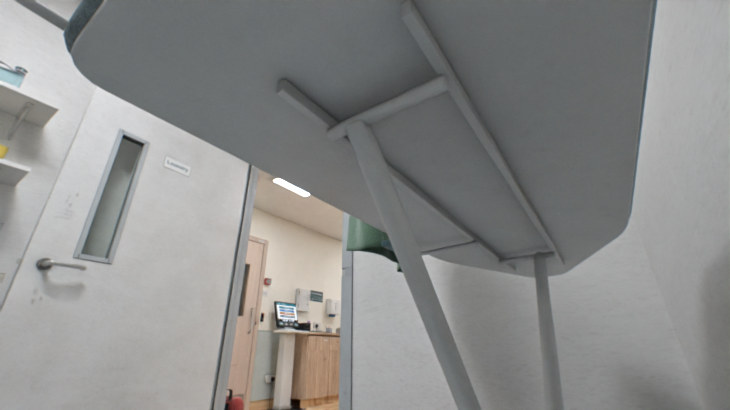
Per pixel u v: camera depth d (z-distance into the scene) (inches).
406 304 55.30
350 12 8.09
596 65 9.69
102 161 67.28
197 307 76.87
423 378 49.67
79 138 64.83
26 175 62.54
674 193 22.45
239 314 210.57
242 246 93.63
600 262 41.95
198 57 9.26
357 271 63.43
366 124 10.71
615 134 12.82
